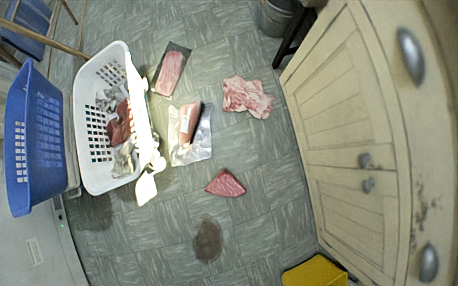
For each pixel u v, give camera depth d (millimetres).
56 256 594
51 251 566
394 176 259
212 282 843
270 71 947
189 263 853
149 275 839
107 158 819
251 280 846
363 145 365
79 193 689
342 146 464
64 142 589
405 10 137
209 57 951
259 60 952
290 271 789
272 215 880
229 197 888
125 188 884
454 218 84
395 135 245
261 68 948
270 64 951
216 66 947
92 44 965
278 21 799
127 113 873
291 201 887
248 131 917
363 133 361
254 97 922
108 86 875
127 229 863
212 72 943
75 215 857
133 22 976
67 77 944
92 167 688
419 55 137
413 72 155
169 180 892
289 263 855
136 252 851
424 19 105
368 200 371
